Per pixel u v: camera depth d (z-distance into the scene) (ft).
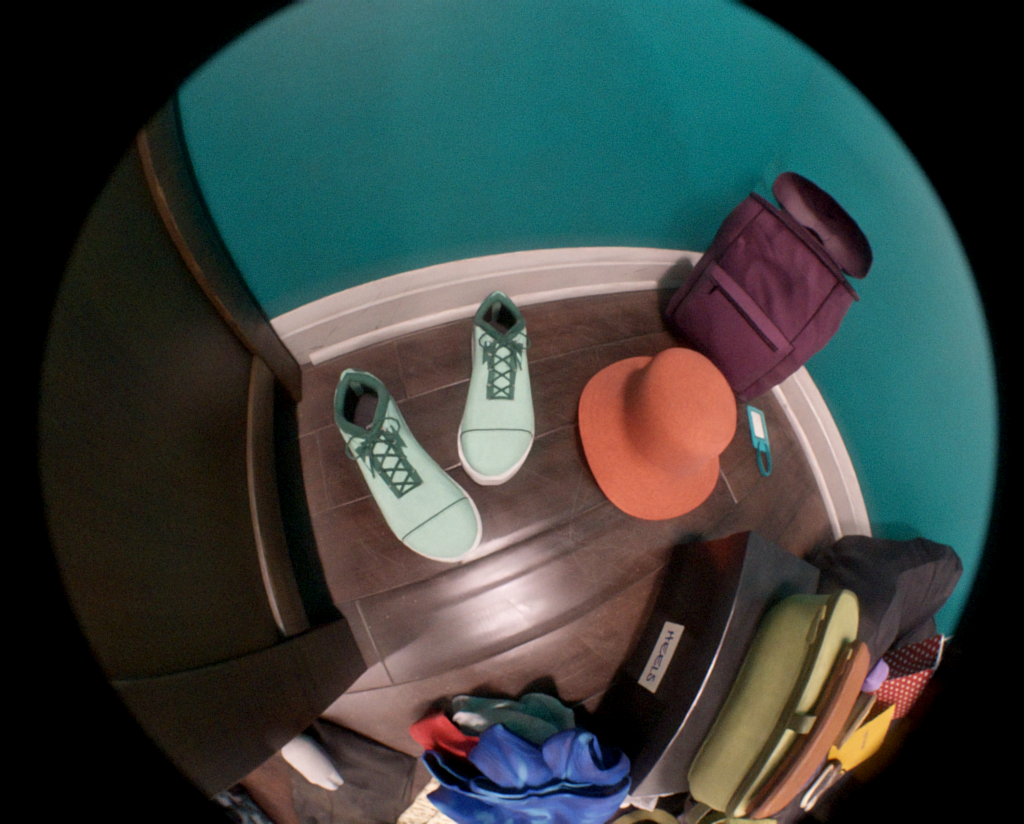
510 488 1.272
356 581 1.009
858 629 0.434
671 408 1.040
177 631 0.187
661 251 1.762
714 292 1.314
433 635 0.969
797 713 0.245
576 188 1.143
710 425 1.034
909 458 0.673
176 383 0.409
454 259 1.329
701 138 0.864
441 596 1.044
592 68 0.507
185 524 0.355
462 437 1.160
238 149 0.323
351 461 1.218
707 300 1.375
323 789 0.385
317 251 0.926
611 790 0.370
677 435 1.013
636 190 1.221
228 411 0.666
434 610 1.015
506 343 1.104
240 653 0.337
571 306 1.809
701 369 1.171
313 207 0.741
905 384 0.659
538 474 1.315
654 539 1.248
